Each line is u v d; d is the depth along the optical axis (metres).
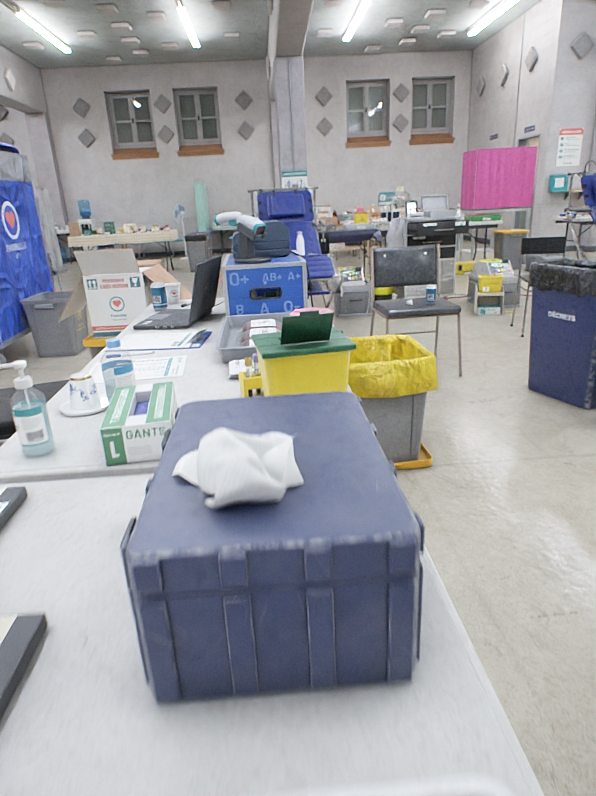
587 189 5.409
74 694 0.531
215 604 0.476
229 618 0.475
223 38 10.561
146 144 12.895
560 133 9.429
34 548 0.764
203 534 0.479
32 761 0.468
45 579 0.699
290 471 0.555
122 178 12.869
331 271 4.555
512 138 10.766
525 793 0.423
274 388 1.037
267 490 0.505
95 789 0.443
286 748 0.468
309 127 12.731
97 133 12.512
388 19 9.865
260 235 2.098
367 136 13.109
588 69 9.113
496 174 8.289
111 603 0.650
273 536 0.471
